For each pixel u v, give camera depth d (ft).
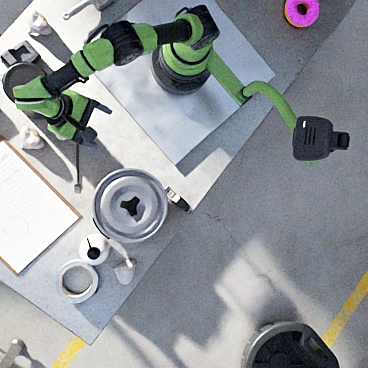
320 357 7.005
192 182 4.306
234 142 4.404
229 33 4.392
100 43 2.668
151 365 6.902
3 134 4.026
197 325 7.061
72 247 4.074
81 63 2.661
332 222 7.565
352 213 7.637
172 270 7.040
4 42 4.074
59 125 2.949
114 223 3.790
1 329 6.559
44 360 6.637
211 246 7.174
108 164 4.173
